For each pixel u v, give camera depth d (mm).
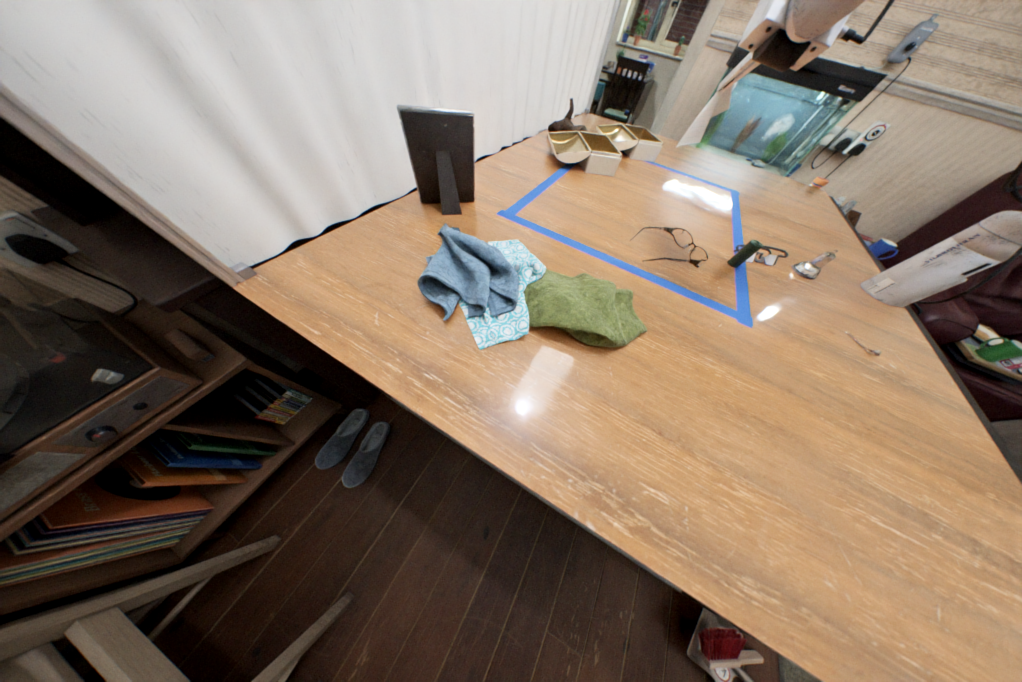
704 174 905
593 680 690
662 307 436
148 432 444
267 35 272
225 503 699
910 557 256
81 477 393
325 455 869
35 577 430
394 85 417
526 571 806
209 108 263
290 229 393
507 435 274
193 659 616
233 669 618
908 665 207
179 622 646
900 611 228
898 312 538
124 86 216
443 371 308
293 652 506
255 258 364
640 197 701
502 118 714
